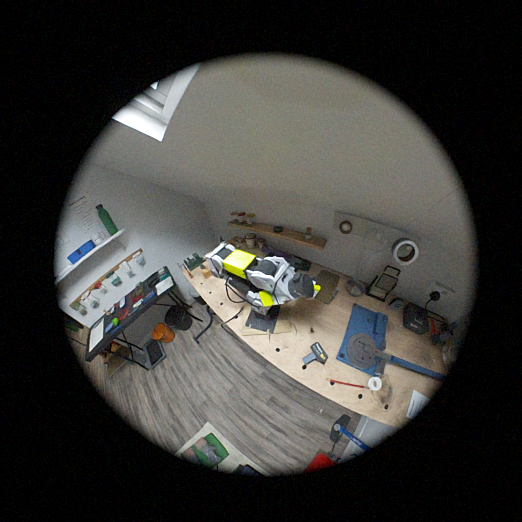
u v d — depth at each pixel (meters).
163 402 0.559
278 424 0.514
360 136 0.125
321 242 0.587
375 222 0.385
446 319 0.248
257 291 0.413
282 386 0.771
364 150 0.149
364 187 0.258
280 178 0.404
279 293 0.290
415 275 0.350
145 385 0.637
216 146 0.276
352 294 0.521
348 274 0.633
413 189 0.151
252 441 0.405
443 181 0.077
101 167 0.316
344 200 0.380
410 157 0.097
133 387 0.571
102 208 0.411
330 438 0.349
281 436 0.431
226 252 0.367
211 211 1.214
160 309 1.174
